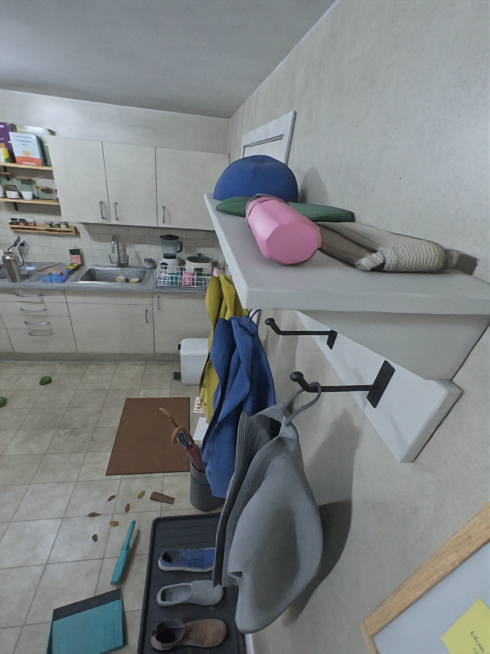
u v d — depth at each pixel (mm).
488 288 282
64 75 1570
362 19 555
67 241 2824
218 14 769
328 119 677
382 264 296
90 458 2044
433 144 382
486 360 307
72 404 2465
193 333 2890
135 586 1459
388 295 247
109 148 2211
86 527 1667
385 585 451
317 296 239
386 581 449
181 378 2886
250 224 350
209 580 1472
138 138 2455
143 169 2309
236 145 2040
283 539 559
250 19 778
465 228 334
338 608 584
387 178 469
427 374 334
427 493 377
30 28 995
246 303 235
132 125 2404
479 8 330
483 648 292
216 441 900
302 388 417
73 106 2301
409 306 255
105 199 2392
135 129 2421
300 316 751
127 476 1953
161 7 765
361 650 510
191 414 2486
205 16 786
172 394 2678
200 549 1566
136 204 2439
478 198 320
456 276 310
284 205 330
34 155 2306
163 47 1029
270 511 486
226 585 809
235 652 1294
